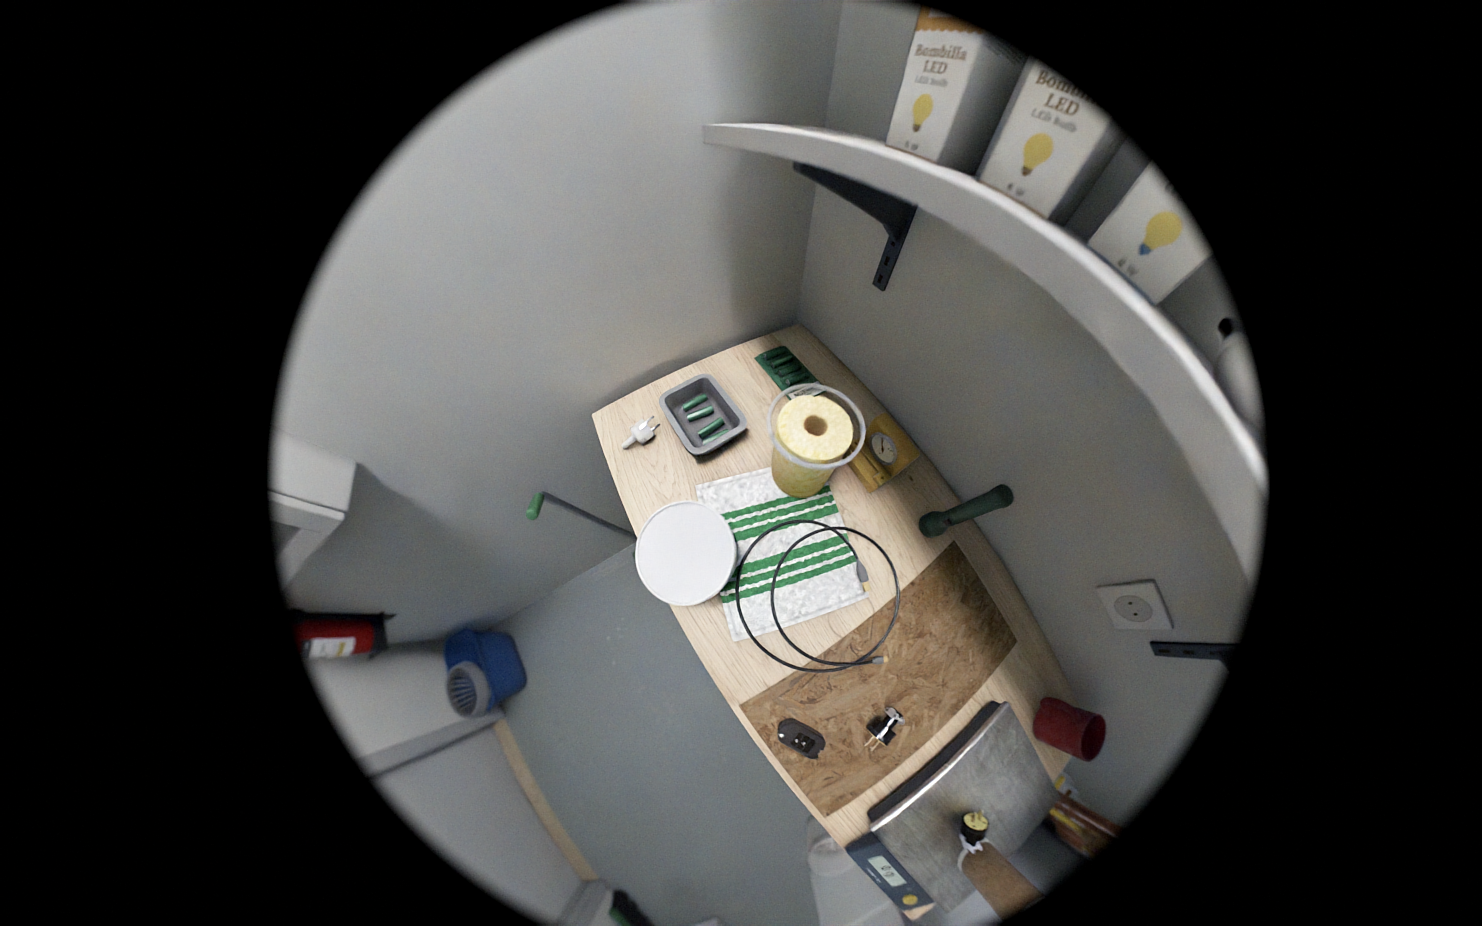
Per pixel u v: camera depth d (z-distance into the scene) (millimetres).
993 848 156
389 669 452
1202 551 107
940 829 194
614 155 178
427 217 112
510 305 247
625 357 441
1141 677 174
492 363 286
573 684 943
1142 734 161
